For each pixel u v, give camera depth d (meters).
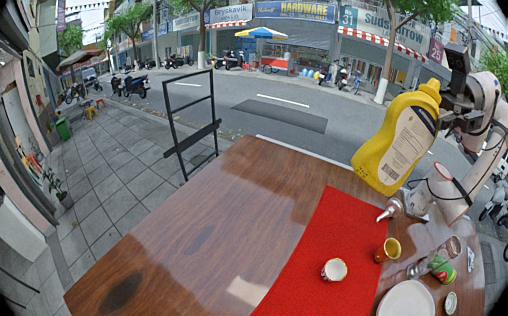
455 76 0.095
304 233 0.445
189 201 0.529
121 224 1.181
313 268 0.352
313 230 0.451
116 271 0.280
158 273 0.315
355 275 0.314
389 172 0.171
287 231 0.455
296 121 3.360
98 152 2.048
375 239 0.397
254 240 0.430
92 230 1.027
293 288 0.310
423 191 0.409
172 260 0.355
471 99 0.082
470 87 0.076
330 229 0.450
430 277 0.211
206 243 0.412
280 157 0.749
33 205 0.570
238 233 0.447
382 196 0.550
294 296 0.292
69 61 2.245
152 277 0.301
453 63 0.086
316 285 0.311
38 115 1.601
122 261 0.312
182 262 0.356
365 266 0.330
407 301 0.185
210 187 0.588
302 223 0.477
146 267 0.320
